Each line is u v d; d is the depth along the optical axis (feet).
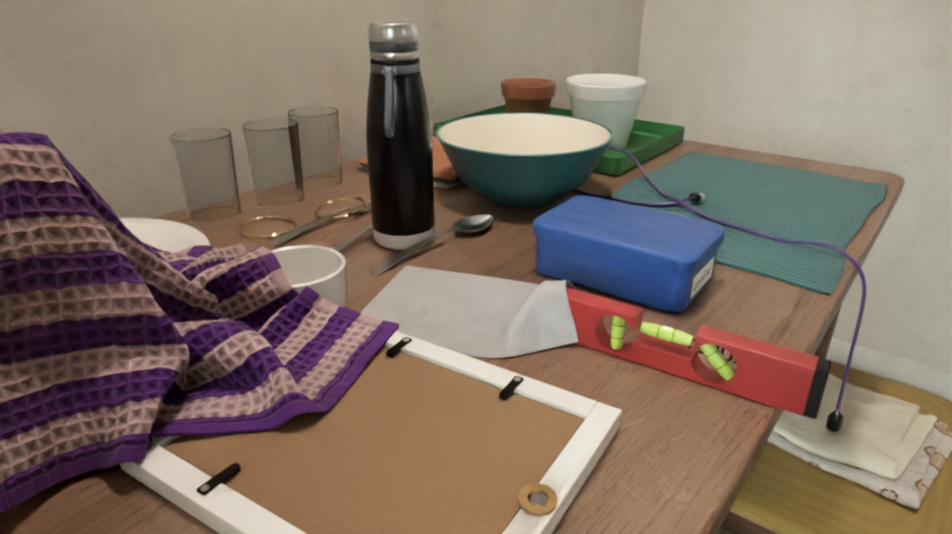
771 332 1.852
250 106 3.009
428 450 1.342
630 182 3.092
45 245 1.233
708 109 5.914
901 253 5.334
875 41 4.953
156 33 2.589
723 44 5.644
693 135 6.083
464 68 4.160
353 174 3.253
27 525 1.216
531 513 1.171
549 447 1.350
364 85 3.528
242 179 3.077
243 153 3.045
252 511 1.180
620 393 1.589
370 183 2.324
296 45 3.120
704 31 5.705
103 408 1.323
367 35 3.453
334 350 1.660
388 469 1.291
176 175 2.811
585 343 1.778
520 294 2.056
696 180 3.129
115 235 1.455
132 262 1.497
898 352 5.608
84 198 1.306
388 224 2.329
